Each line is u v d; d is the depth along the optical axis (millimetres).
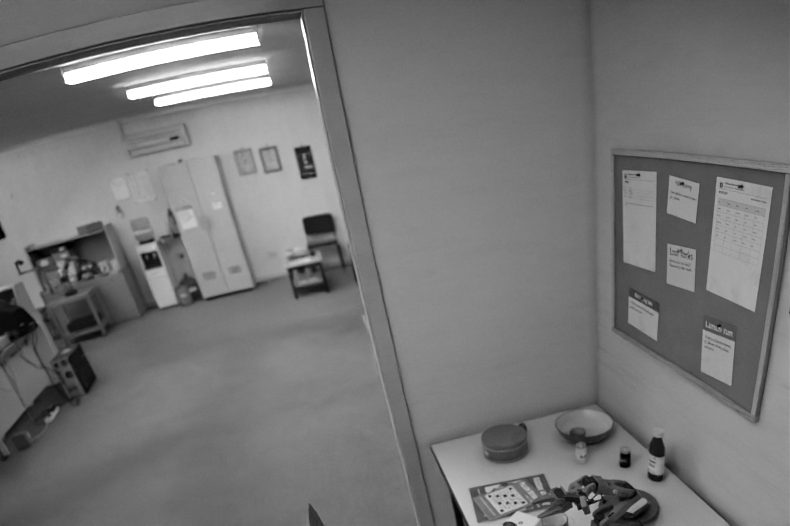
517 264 1982
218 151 7107
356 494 3308
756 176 1197
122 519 3299
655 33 1343
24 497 3644
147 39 1242
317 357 5260
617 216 1819
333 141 1539
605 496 1838
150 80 4173
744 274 1343
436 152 1674
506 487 1934
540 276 2040
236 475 3603
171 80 4259
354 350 5319
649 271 1744
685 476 1935
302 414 4261
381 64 1478
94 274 7096
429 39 1481
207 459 3817
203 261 7408
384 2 1384
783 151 1112
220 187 6975
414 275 1872
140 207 7102
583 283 2118
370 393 4464
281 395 4600
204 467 3729
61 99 3863
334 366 5023
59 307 6965
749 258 1308
